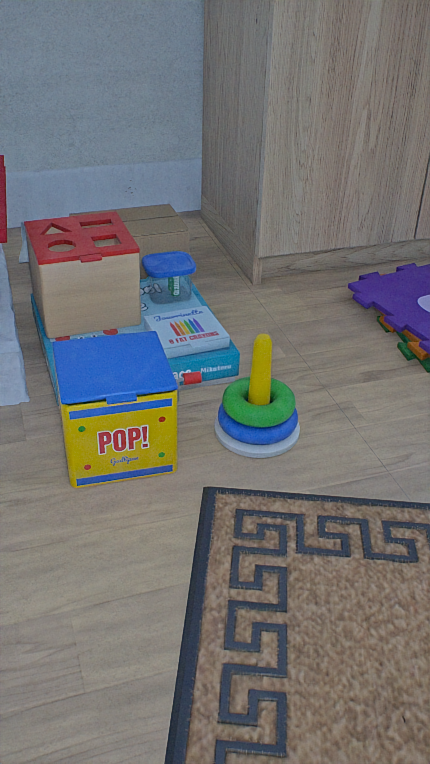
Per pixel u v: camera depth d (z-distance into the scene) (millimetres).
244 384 1022
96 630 764
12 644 748
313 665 715
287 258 1436
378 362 1201
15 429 1035
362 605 776
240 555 829
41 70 1471
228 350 1117
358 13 1178
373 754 643
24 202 1591
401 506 901
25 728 675
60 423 1048
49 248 1205
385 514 888
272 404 985
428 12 1212
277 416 972
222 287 1406
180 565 838
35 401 1090
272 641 737
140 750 661
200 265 1483
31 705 694
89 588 808
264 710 675
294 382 1147
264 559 826
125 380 895
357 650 731
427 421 1073
